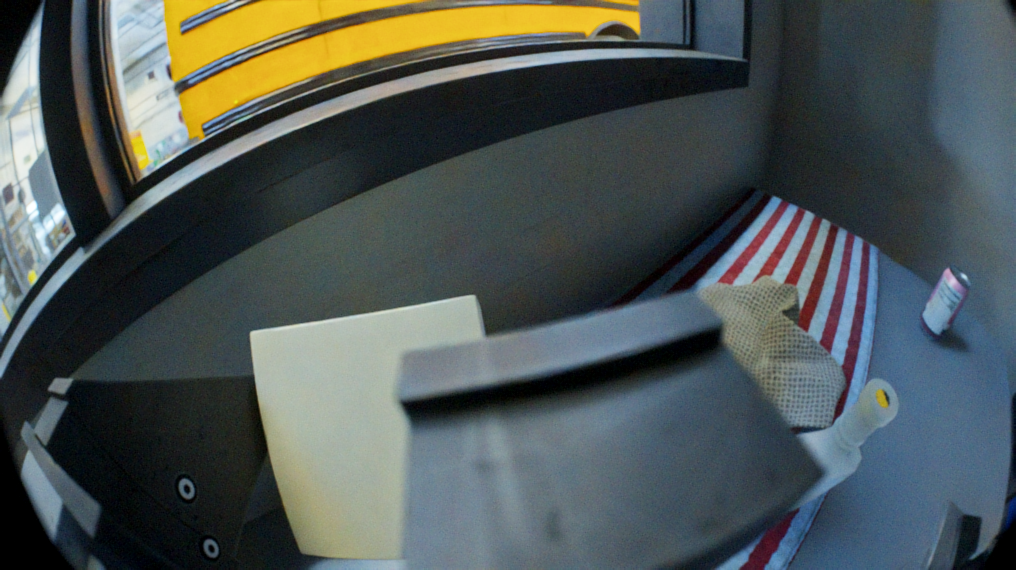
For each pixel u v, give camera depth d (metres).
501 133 0.237
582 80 0.245
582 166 0.325
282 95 1.614
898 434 0.191
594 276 0.428
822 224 0.520
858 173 0.603
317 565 0.182
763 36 0.506
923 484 0.125
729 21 0.423
